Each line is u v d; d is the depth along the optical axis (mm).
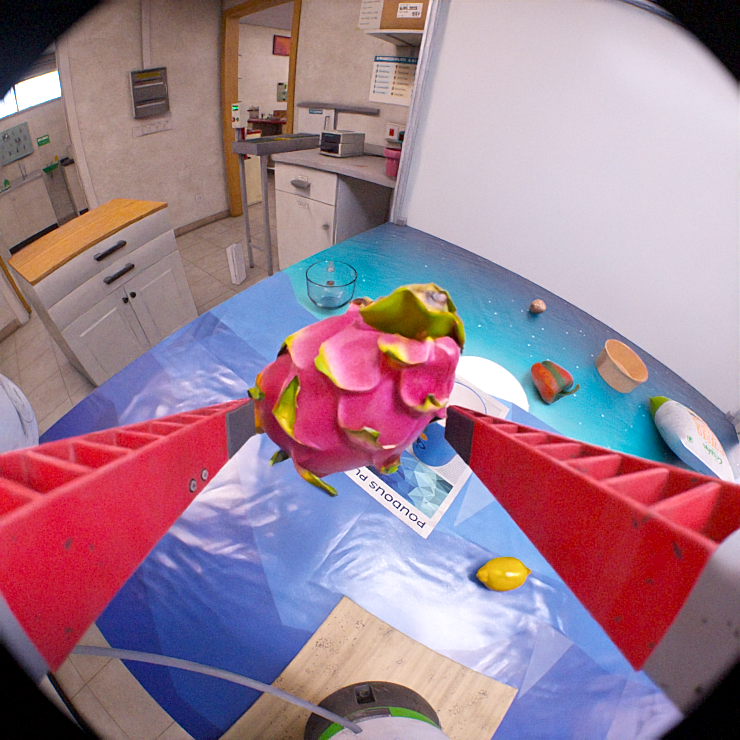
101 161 1431
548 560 52
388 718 153
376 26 1048
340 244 876
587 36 357
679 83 297
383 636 272
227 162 2385
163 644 218
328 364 99
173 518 58
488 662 258
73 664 447
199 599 268
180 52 1306
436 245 970
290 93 1599
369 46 1159
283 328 596
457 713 207
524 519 64
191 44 1315
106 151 1415
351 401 100
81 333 970
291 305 648
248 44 3454
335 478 410
